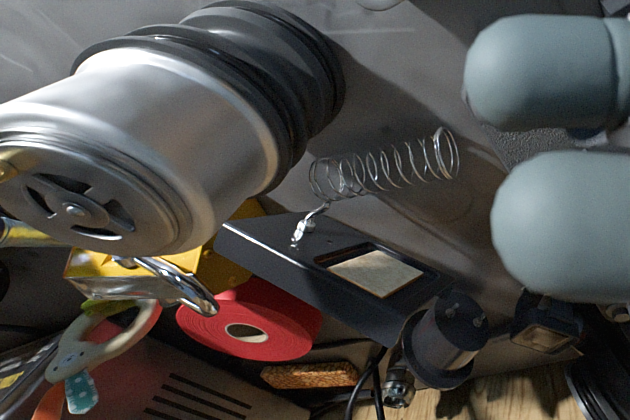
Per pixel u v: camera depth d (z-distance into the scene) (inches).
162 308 15.44
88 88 4.76
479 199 11.22
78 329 13.03
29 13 8.00
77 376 11.93
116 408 13.85
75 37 8.32
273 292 13.83
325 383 18.46
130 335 12.86
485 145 9.97
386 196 11.21
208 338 14.87
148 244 5.36
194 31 6.07
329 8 7.83
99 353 12.35
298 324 14.05
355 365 18.49
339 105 9.03
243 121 6.01
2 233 8.50
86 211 4.87
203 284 9.40
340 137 9.89
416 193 11.11
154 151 4.72
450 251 12.79
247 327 15.27
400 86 8.93
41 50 8.52
